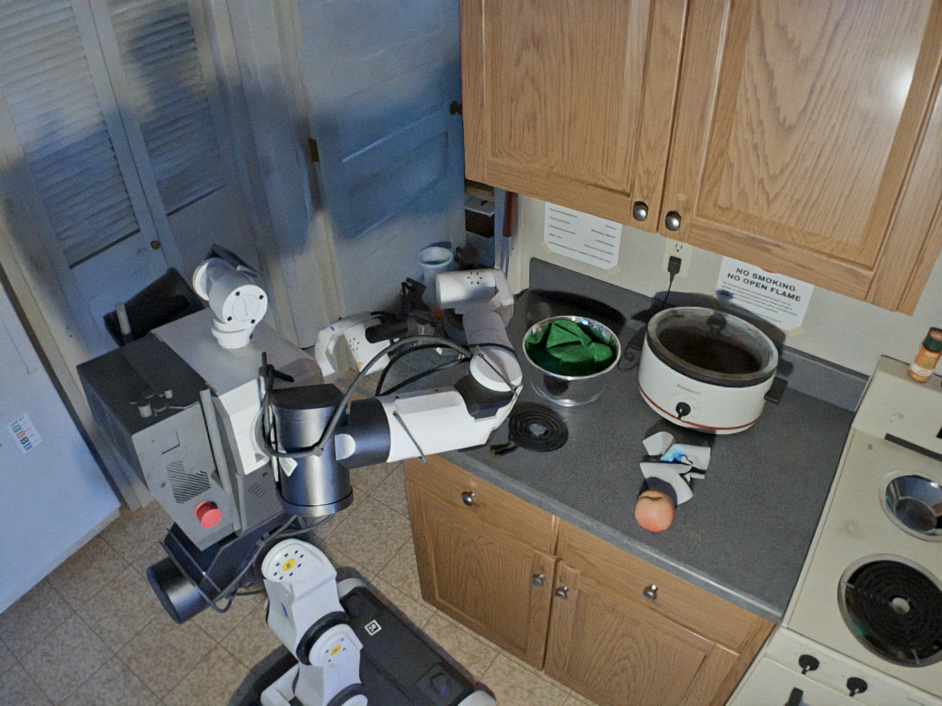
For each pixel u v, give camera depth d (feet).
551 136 4.092
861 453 4.638
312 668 5.037
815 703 3.841
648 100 3.599
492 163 4.464
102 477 7.241
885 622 3.584
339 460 2.780
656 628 4.604
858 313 4.600
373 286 9.640
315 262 8.615
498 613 5.907
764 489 4.430
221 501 3.148
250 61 6.755
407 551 7.598
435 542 5.852
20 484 6.353
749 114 3.322
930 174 2.939
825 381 4.978
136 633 6.745
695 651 4.527
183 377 2.930
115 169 6.435
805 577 3.889
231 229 8.000
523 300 6.156
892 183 3.093
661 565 4.091
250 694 5.746
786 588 3.842
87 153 6.109
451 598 6.304
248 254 8.332
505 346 3.471
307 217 8.192
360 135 8.289
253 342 3.185
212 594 3.538
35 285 5.948
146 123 6.559
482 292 3.872
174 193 7.157
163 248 7.239
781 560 3.995
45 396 6.312
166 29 6.328
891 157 3.019
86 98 5.914
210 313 3.369
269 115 7.131
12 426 6.084
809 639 3.570
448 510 5.354
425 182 9.815
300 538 3.954
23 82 5.334
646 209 3.973
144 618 6.889
